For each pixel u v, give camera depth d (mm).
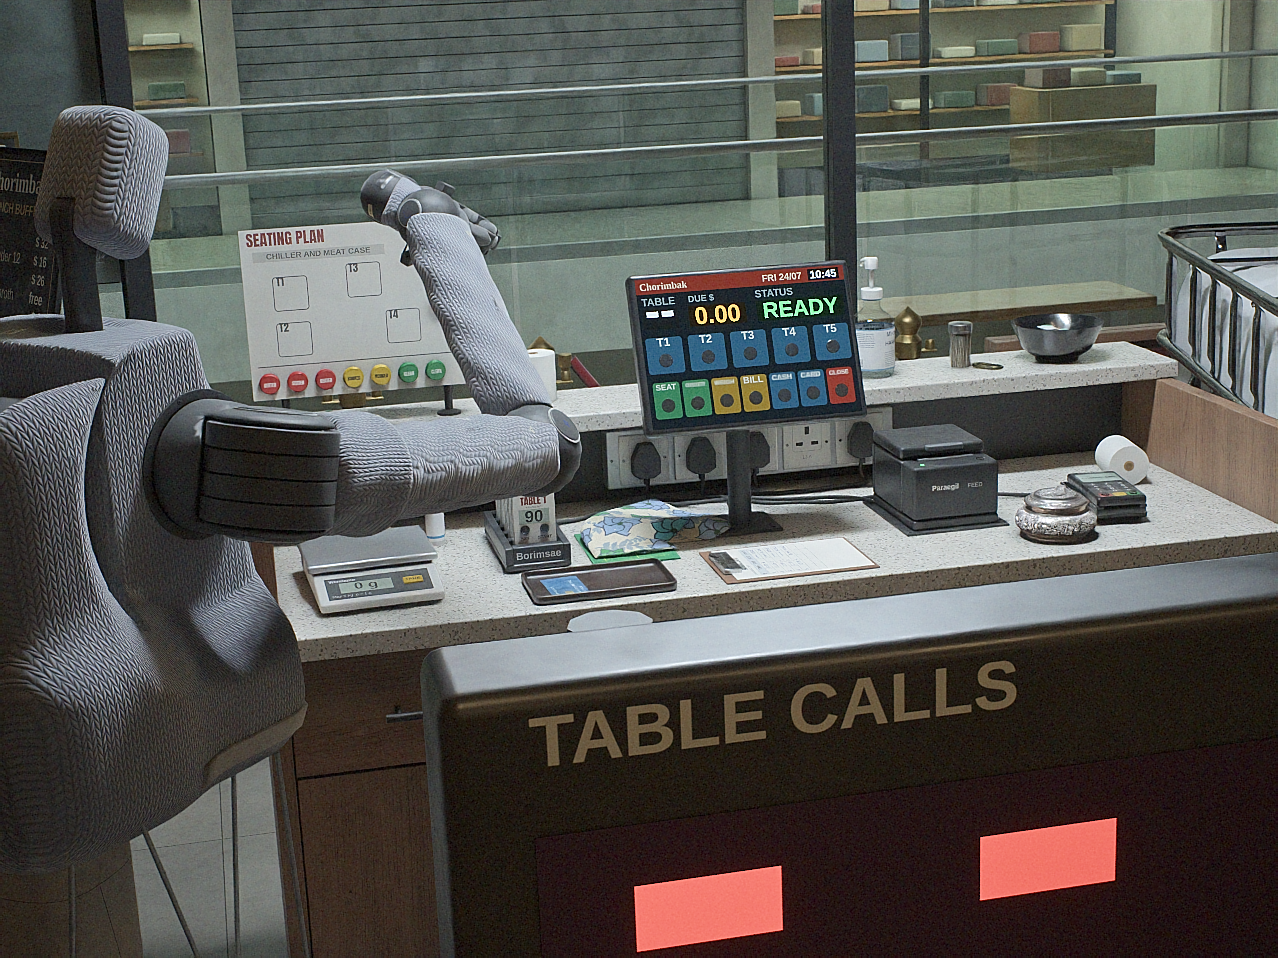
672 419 2885
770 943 454
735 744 439
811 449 3281
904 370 3318
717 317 2920
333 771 2705
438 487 2151
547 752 429
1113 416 3447
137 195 2018
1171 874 474
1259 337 3502
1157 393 3307
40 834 1808
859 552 2894
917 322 4605
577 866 437
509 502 2910
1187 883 476
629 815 438
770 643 448
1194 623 460
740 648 445
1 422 1748
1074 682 456
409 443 2107
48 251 4031
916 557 2873
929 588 2823
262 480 1900
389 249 3035
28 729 1780
